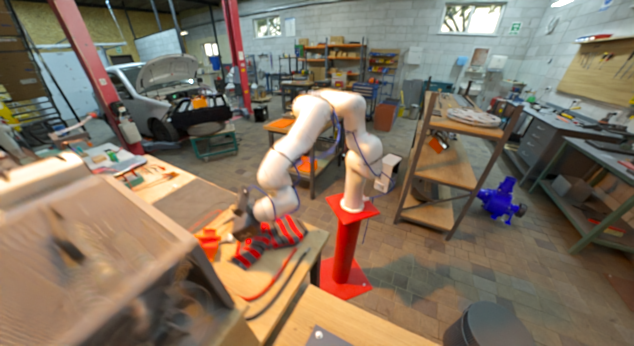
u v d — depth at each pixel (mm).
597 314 1095
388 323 473
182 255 211
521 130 3681
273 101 6790
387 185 2261
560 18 3050
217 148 3489
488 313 895
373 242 1736
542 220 1870
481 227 1828
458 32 4610
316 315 497
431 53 5051
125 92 3868
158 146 3268
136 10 7058
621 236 1346
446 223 1697
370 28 5447
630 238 1334
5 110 2771
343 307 513
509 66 4346
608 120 1742
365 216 967
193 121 2564
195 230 742
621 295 1168
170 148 3293
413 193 1820
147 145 3228
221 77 9302
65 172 460
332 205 1040
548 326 1072
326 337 447
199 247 231
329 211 2089
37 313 144
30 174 429
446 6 4455
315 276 844
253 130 4245
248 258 624
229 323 312
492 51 4374
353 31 5705
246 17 7069
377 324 473
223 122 2895
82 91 6407
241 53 4551
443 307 1233
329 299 533
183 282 361
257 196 2309
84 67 2352
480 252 1585
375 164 772
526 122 3559
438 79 5289
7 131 1713
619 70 1795
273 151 560
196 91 4012
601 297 1183
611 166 1297
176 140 3498
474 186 1383
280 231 736
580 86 2344
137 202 281
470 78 4890
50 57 5455
